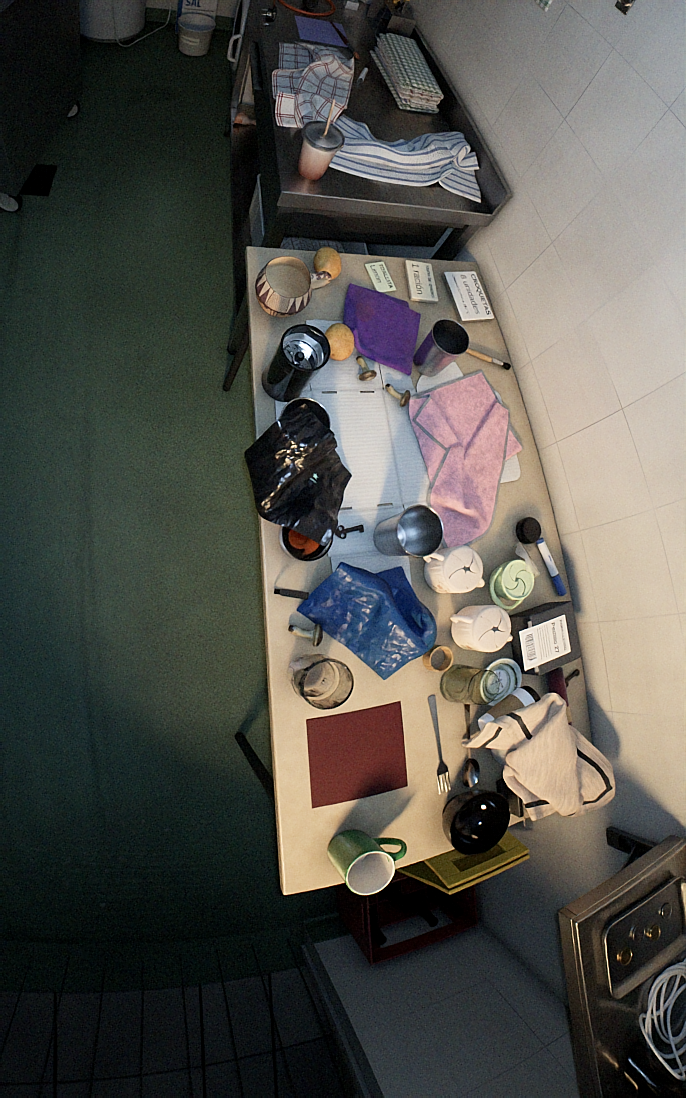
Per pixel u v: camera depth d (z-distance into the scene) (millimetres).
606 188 836
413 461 875
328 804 447
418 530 746
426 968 346
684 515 543
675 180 672
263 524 759
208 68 2950
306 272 1008
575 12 912
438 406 960
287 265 1036
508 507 836
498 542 786
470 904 484
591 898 218
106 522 1314
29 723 866
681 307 641
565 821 448
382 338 1041
